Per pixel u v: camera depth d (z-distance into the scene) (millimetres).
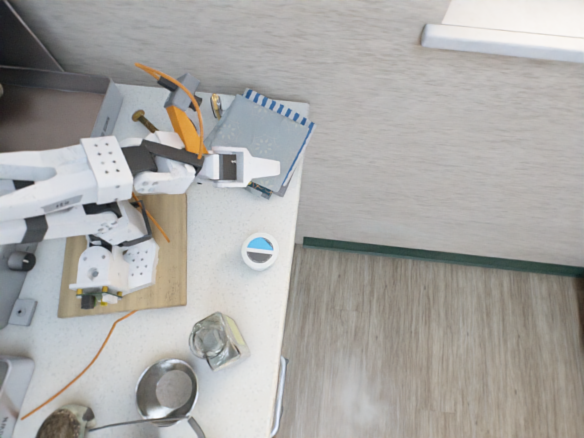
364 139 717
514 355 1325
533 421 1254
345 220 1151
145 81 624
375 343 1329
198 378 455
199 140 392
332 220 1164
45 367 455
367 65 537
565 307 1387
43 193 297
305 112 590
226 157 396
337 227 1221
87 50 570
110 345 465
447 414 1256
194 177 374
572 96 551
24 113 573
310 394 1268
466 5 469
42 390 447
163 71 596
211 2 465
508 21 462
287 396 1264
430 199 941
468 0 472
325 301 1376
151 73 363
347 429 1234
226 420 440
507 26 459
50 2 492
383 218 1100
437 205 971
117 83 637
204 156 390
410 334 1342
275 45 520
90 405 442
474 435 1236
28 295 484
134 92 596
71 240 497
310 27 485
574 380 1300
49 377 452
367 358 1311
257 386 453
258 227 523
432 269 1426
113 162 331
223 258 506
